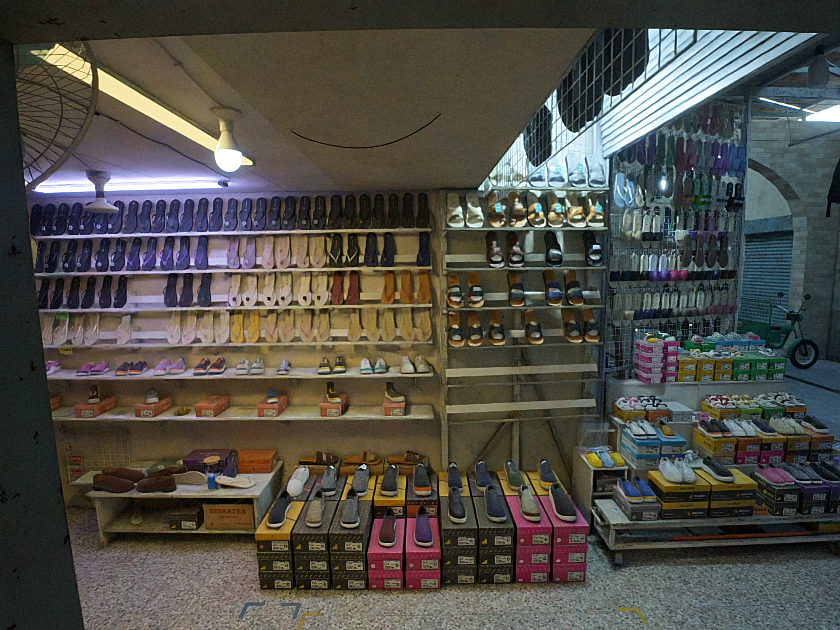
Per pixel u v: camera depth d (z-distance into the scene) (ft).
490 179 8.971
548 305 9.322
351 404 10.302
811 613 7.040
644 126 7.996
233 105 4.404
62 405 10.322
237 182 8.467
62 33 1.175
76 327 9.886
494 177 8.974
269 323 9.880
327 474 9.287
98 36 1.201
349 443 10.425
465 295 9.313
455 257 9.181
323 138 5.578
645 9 1.118
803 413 9.809
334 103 4.367
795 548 8.722
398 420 10.351
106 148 5.824
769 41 4.991
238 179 8.178
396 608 7.474
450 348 9.152
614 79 3.681
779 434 9.257
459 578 8.010
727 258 10.899
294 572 7.999
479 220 9.015
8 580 1.189
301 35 3.042
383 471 10.234
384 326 9.741
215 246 9.838
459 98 4.283
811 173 24.163
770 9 1.104
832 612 7.032
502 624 7.093
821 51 7.921
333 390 9.750
